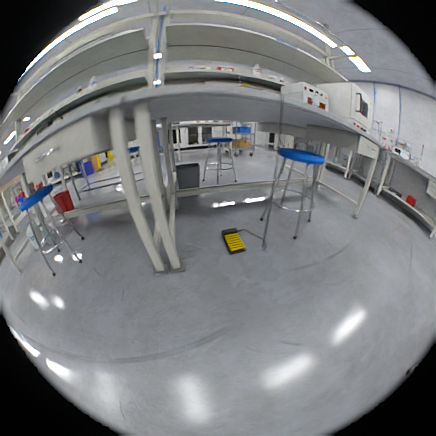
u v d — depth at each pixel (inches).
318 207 51.19
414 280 14.81
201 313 20.70
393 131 49.08
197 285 25.46
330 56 28.41
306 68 31.71
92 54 10.28
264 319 19.64
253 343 16.24
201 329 18.27
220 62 89.34
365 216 45.59
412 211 47.14
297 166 108.28
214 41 22.32
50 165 9.68
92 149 12.07
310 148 131.66
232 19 18.67
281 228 40.42
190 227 40.65
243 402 7.80
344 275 24.81
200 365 13.11
